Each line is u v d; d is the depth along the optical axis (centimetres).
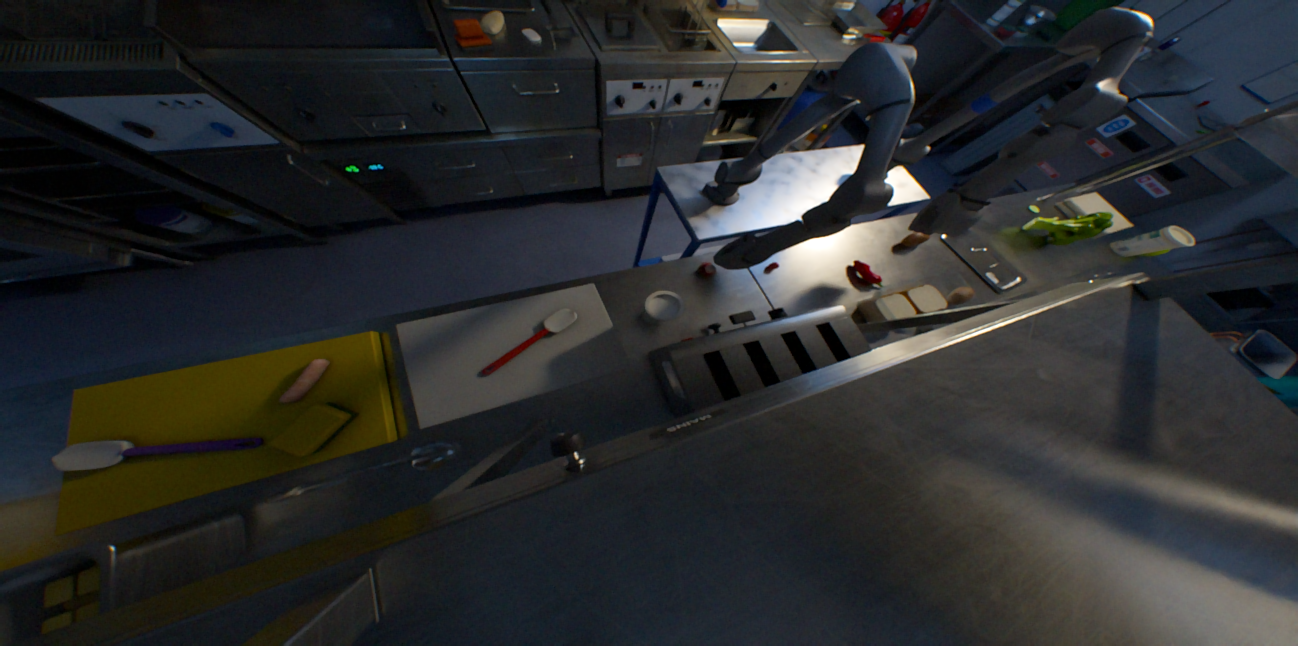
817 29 128.9
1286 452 26.6
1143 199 170.7
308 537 44.4
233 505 44.4
